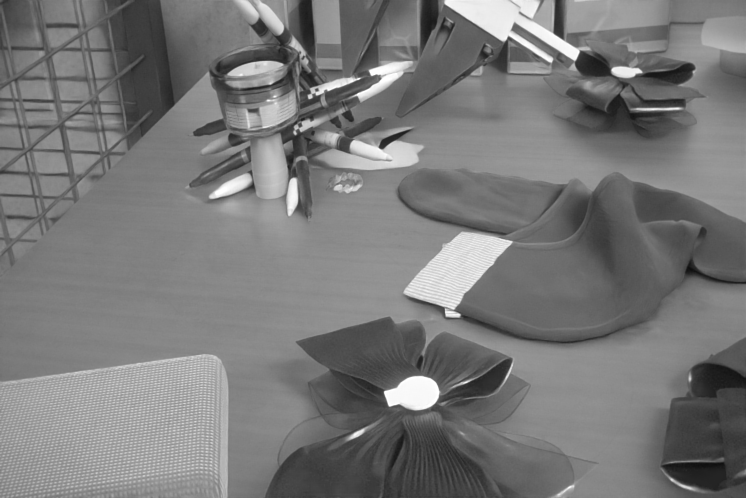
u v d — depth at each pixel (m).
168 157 0.575
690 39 0.718
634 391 0.353
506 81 0.659
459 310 0.401
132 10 0.849
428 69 0.531
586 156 0.541
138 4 0.845
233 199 0.518
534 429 0.338
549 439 0.333
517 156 0.547
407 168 0.541
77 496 0.289
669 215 0.455
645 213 0.459
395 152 0.561
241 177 0.523
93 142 0.979
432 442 0.296
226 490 0.304
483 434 0.337
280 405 0.358
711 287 0.413
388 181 0.527
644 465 0.318
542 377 0.364
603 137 0.564
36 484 0.294
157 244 0.477
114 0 0.903
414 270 0.440
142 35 0.857
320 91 0.538
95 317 0.420
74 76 0.950
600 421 0.339
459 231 0.471
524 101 0.624
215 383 0.337
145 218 0.503
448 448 0.293
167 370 0.342
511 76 0.668
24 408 0.328
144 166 0.565
